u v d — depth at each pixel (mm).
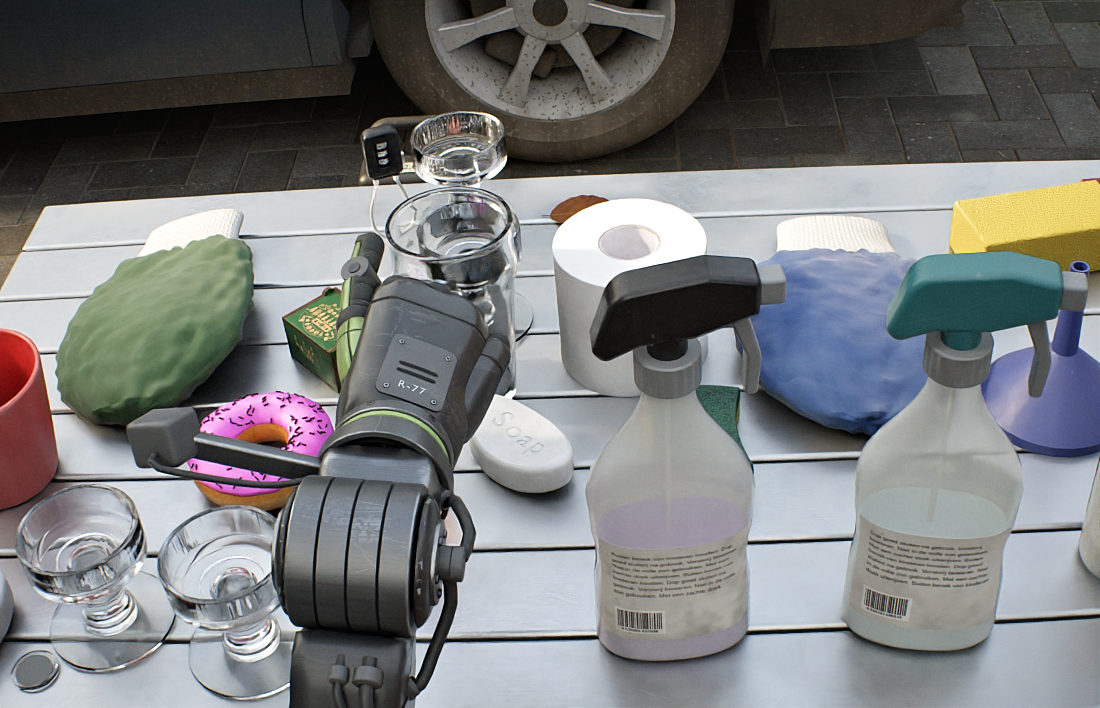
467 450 997
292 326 1059
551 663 847
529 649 857
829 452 968
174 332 1045
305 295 1152
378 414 658
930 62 2846
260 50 2471
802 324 999
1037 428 946
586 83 2510
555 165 2632
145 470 1005
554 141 2561
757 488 947
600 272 982
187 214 1262
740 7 3092
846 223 1137
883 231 1135
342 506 587
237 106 2912
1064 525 899
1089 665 810
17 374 1003
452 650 860
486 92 2523
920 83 2780
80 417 1042
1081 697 793
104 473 1006
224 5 2396
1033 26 2946
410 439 639
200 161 2751
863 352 981
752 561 897
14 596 918
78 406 1041
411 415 663
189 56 2481
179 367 1029
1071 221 1078
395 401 667
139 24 2426
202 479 614
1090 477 928
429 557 588
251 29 2434
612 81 2518
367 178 2333
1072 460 942
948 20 2546
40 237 1255
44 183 2743
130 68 2502
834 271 1056
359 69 2993
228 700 841
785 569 890
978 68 2818
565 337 1034
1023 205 1099
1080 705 788
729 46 2949
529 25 2444
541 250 1175
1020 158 2547
